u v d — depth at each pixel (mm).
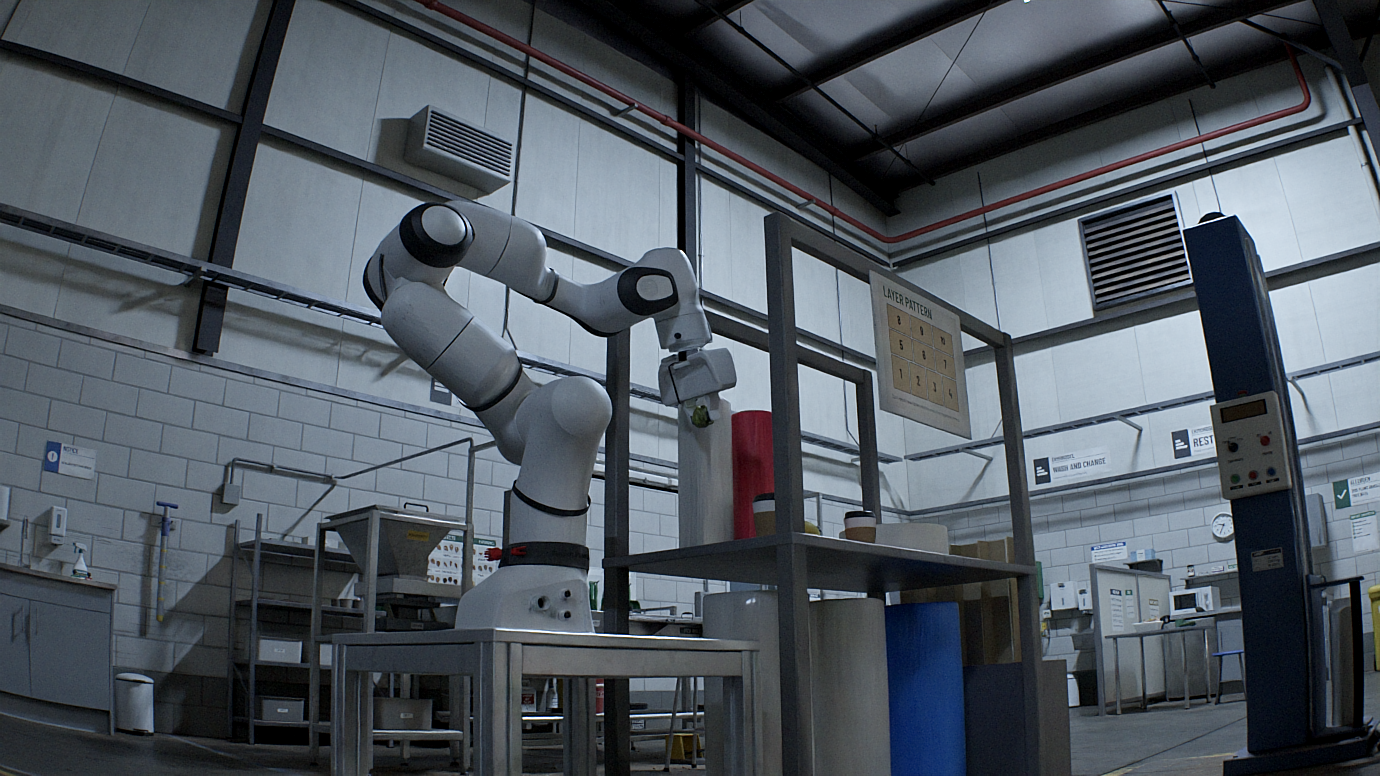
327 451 6704
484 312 8042
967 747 2150
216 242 6251
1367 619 8157
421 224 1332
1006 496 11358
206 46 6510
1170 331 10395
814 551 1598
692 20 10611
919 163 12946
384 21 7853
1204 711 6688
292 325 6702
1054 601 10515
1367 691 5439
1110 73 10801
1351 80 8514
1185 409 10093
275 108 6909
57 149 5481
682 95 10718
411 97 7926
